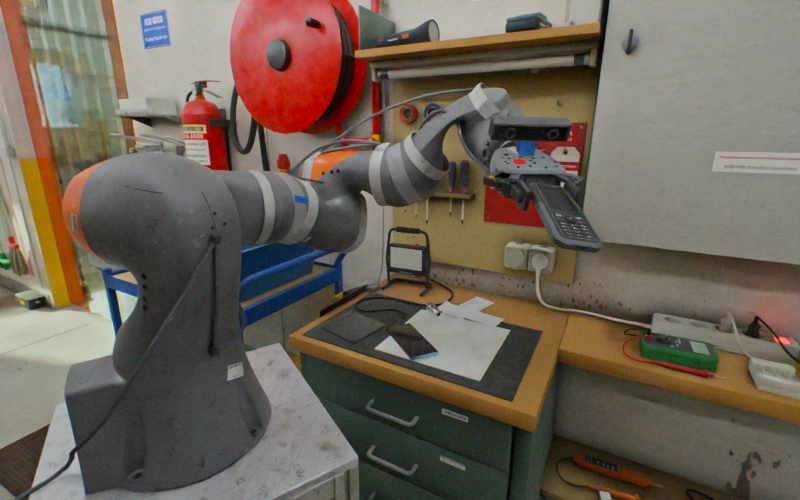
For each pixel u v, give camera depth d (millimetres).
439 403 849
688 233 858
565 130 608
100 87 6448
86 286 3660
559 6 1037
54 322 2972
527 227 1193
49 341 2700
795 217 768
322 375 1012
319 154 911
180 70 1815
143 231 464
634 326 1085
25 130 2905
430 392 839
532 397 786
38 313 3119
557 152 1076
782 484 1039
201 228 489
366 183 840
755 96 756
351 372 958
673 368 880
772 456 1035
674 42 796
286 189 700
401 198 830
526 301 1245
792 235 776
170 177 482
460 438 843
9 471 1654
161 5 1777
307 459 586
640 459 1203
